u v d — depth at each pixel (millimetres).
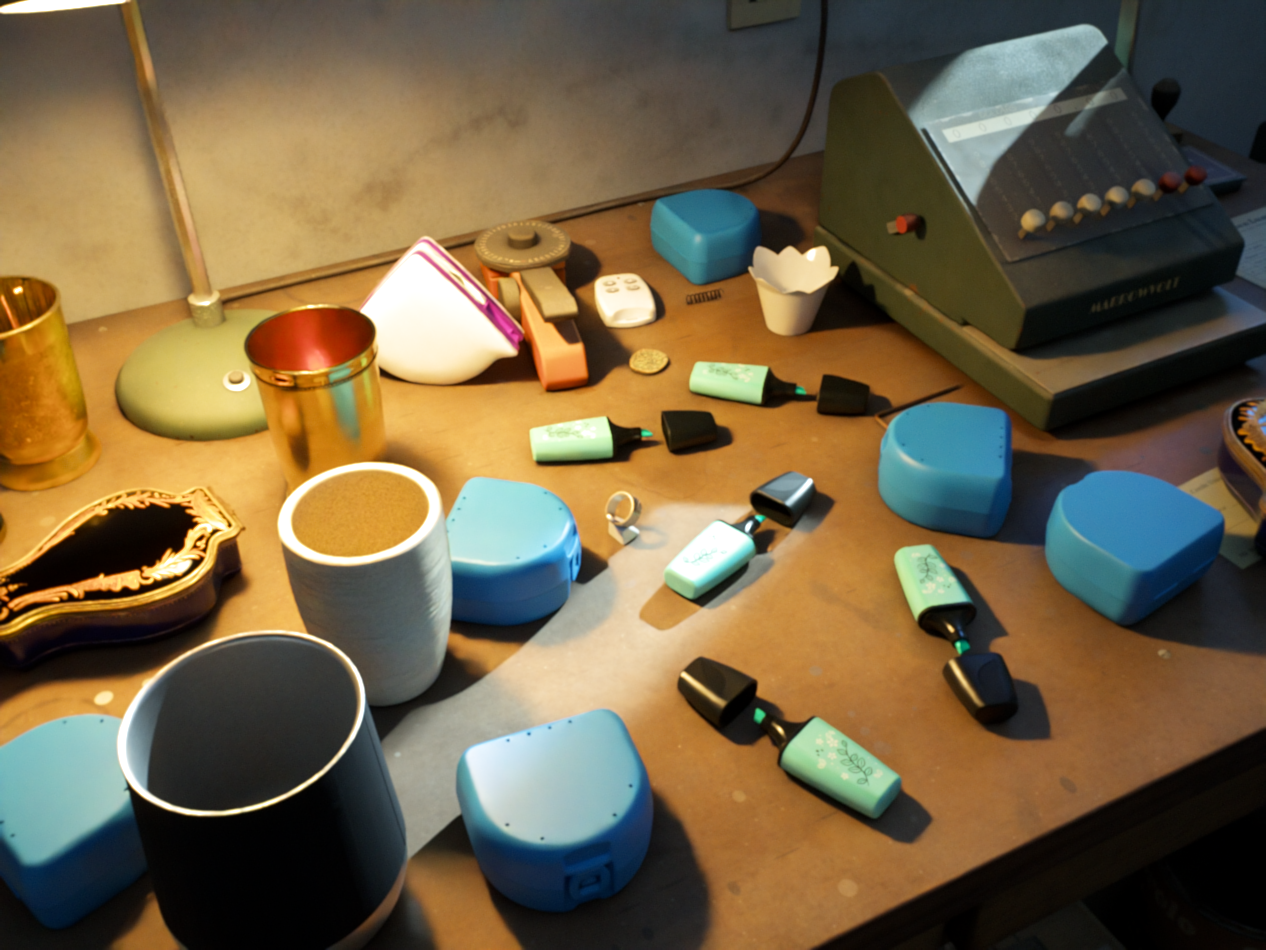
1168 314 875
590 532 755
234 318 906
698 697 631
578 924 547
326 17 920
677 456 814
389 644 606
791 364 899
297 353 760
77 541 687
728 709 640
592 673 664
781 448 819
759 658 671
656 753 621
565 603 706
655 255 1032
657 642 681
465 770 562
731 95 1117
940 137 852
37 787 556
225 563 712
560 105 1045
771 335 930
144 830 467
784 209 1095
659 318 952
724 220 984
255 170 959
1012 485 786
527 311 902
